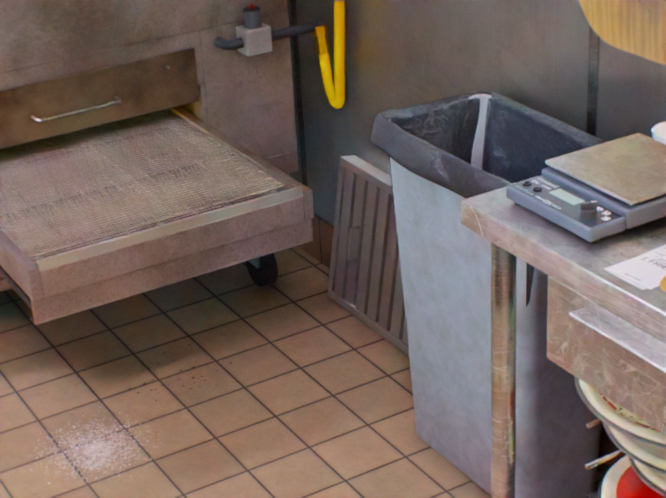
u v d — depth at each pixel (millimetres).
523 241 2058
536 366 2715
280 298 3841
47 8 3217
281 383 3439
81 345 3662
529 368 2715
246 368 3513
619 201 2046
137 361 3572
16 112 3262
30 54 3235
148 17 3356
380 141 2876
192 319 3758
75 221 3174
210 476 3101
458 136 2995
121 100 3391
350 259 3664
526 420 2776
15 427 3322
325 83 3588
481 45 3065
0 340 3709
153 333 3700
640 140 2221
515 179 2972
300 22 3765
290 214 3096
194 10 3412
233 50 3508
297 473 3094
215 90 3522
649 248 1992
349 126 3684
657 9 2487
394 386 3400
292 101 3652
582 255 1984
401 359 3513
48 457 3201
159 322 3753
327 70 3576
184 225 2964
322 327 3682
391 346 3574
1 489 3097
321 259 4016
